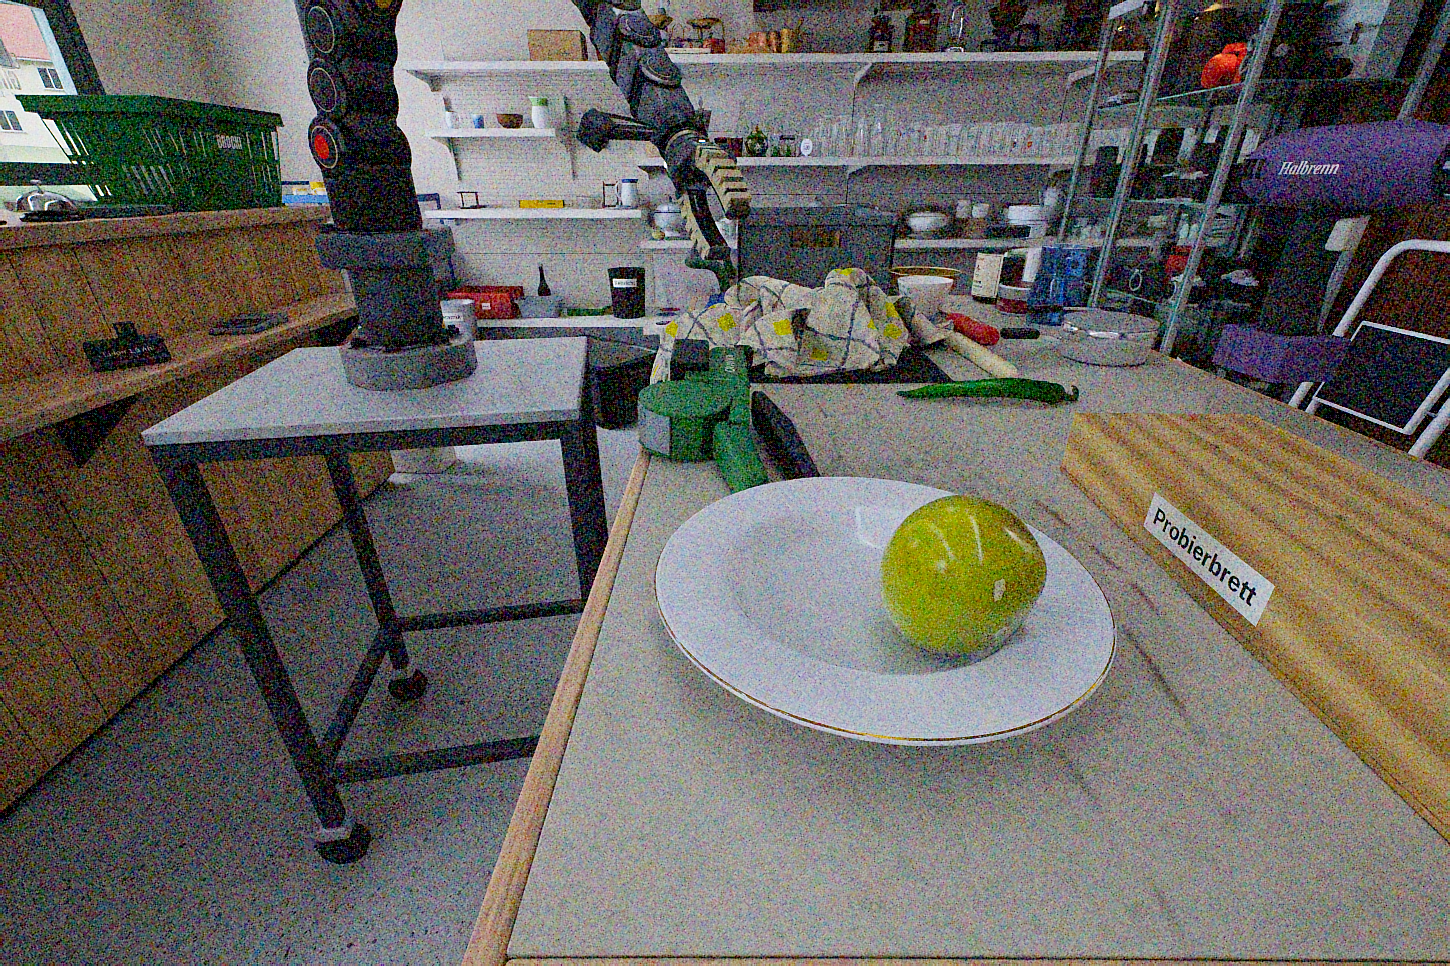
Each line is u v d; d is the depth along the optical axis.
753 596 0.305
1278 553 0.272
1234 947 0.174
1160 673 0.270
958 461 0.472
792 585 0.319
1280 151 0.482
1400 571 0.260
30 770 1.110
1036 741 0.238
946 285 0.892
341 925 0.931
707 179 0.568
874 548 0.346
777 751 0.234
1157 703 0.255
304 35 0.757
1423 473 0.451
